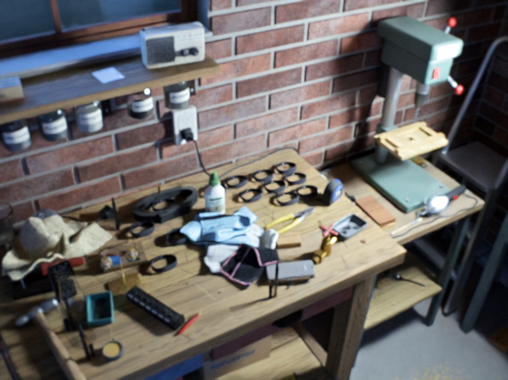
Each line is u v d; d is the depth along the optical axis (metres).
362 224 1.579
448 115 2.329
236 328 1.285
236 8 1.528
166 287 1.377
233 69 1.630
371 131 2.119
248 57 1.638
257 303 1.340
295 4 1.614
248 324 1.301
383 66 1.875
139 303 1.310
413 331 2.352
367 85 1.976
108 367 1.182
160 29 1.347
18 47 1.359
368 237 1.544
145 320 1.290
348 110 1.991
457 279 2.308
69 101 1.239
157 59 1.366
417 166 2.065
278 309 1.332
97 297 1.334
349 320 1.665
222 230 1.501
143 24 1.498
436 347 2.285
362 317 1.699
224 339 1.285
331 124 1.981
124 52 1.401
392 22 1.760
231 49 1.587
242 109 1.732
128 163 1.623
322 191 1.714
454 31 2.059
